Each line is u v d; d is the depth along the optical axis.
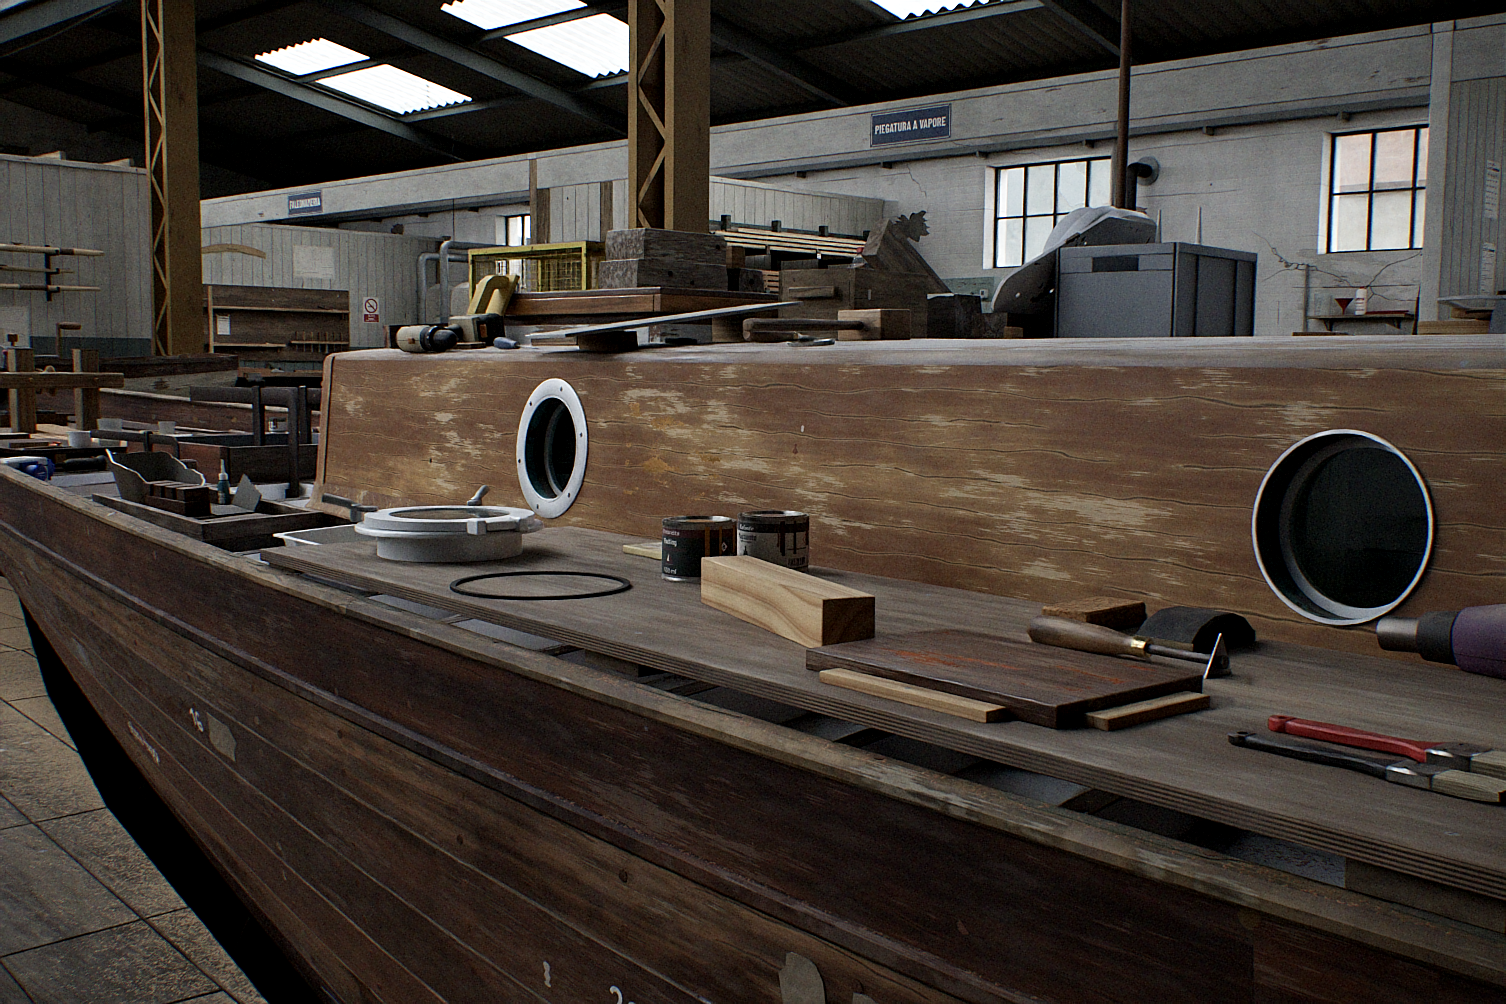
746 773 1.364
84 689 3.805
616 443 2.811
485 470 3.223
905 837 1.214
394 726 1.928
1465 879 0.880
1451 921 0.894
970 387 2.089
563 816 1.608
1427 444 1.566
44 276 13.193
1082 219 3.570
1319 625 1.658
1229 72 8.295
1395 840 0.916
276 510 3.997
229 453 4.990
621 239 3.841
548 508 2.995
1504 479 1.502
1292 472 1.726
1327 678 1.395
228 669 2.434
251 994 2.402
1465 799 1.005
